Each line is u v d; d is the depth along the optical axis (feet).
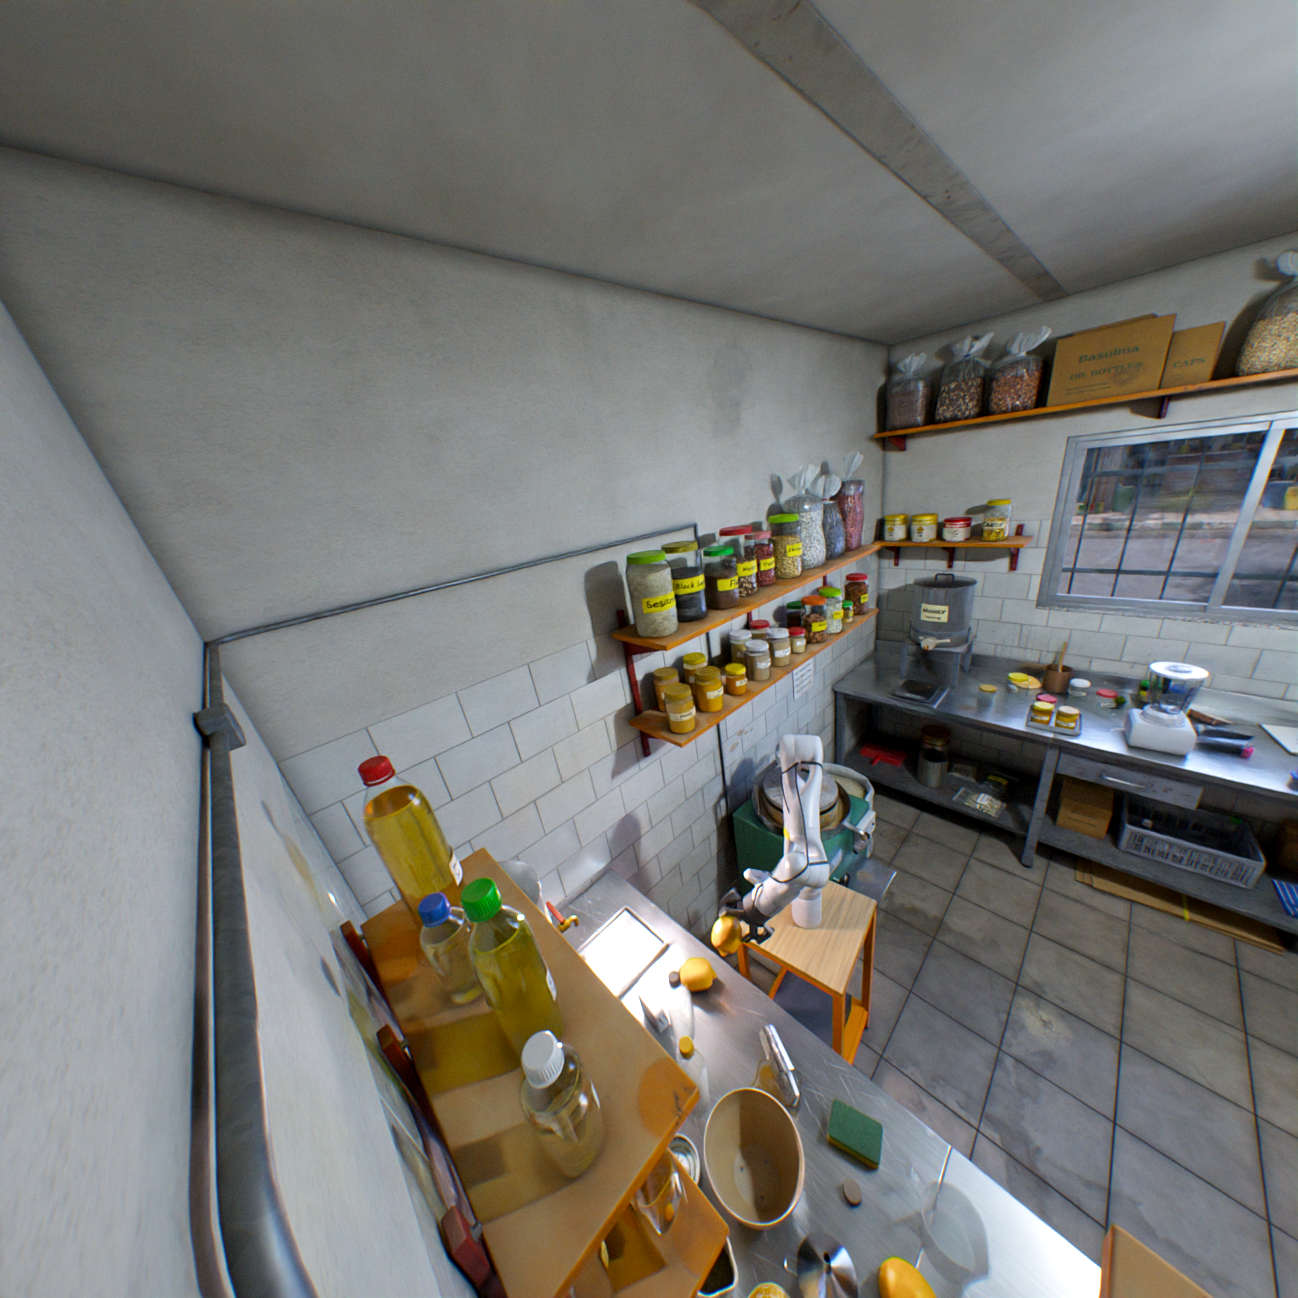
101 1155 0.343
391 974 1.859
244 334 2.465
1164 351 5.337
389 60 1.742
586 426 4.027
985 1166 4.542
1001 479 7.459
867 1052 5.521
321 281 2.641
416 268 2.947
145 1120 0.400
